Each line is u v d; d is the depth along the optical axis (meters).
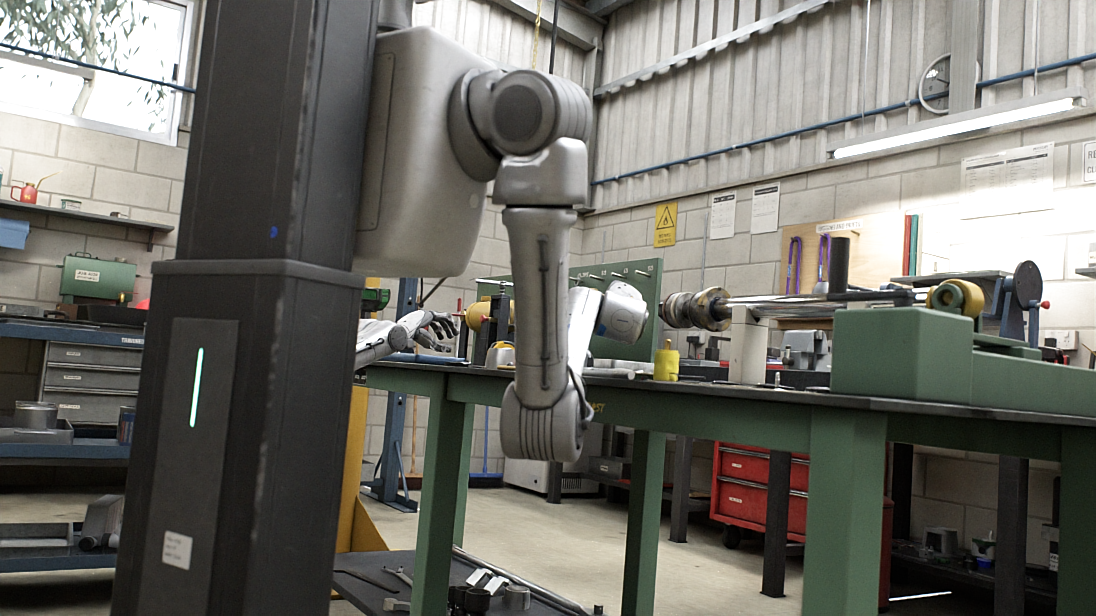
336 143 0.917
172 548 0.880
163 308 0.943
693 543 4.435
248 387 0.849
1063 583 1.250
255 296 0.860
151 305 0.957
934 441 1.458
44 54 4.570
